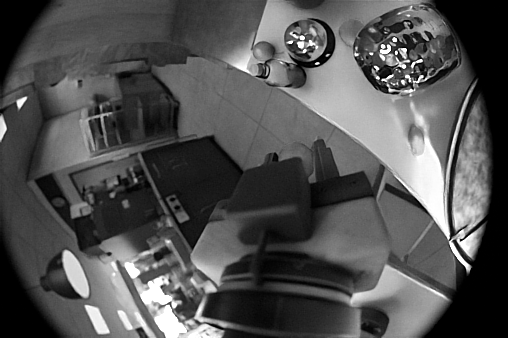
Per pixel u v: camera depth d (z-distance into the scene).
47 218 1.680
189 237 1.170
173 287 3.029
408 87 0.099
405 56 0.082
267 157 0.171
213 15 0.368
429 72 0.075
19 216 0.884
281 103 1.328
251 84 1.494
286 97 1.276
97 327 1.355
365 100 0.187
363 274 0.052
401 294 0.228
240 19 0.313
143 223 1.154
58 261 0.659
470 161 0.065
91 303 1.751
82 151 2.096
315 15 0.188
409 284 0.215
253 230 0.066
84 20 0.296
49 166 1.645
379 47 0.096
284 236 0.063
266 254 0.062
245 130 1.727
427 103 0.121
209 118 2.150
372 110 0.184
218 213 0.108
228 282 0.058
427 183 0.141
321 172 0.114
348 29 0.159
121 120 2.623
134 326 2.907
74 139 2.200
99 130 2.548
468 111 0.059
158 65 0.654
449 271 0.444
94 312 1.624
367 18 0.137
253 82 1.470
